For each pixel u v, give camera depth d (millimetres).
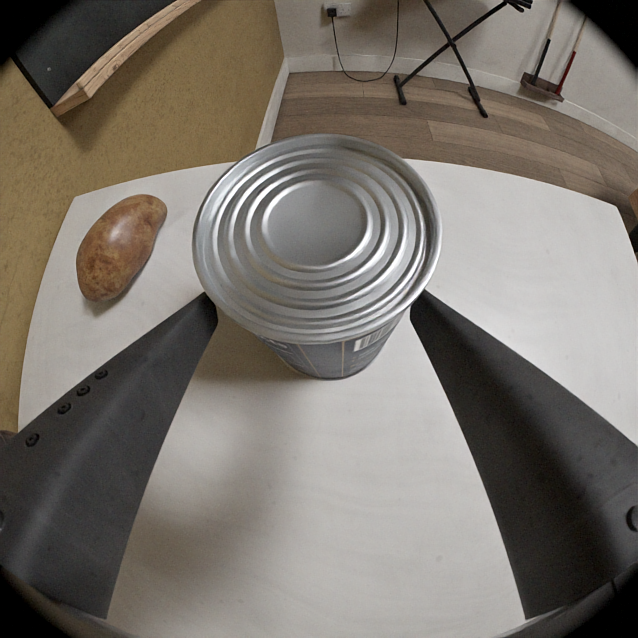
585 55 753
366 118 1258
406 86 1344
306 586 155
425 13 946
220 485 181
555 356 186
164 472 185
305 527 169
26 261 235
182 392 79
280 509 174
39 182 230
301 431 189
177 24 384
